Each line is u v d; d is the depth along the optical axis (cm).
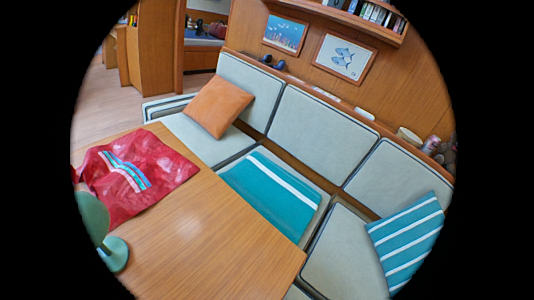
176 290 30.3
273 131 116.5
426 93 79.2
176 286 30.9
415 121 87.9
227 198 50.4
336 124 91.6
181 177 50.6
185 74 288.6
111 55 230.8
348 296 60.0
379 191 87.8
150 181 45.3
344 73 100.8
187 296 30.1
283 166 109.6
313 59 108.7
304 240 75.3
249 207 50.2
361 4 75.7
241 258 39.0
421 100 82.2
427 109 81.7
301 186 95.7
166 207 43.1
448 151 73.1
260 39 126.9
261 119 118.7
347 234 82.6
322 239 77.9
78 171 40.6
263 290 34.9
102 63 251.8
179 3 161.8
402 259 63.0
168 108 122.5
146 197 41.9
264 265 39.1
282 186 92.2
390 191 84.6
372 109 100.4
